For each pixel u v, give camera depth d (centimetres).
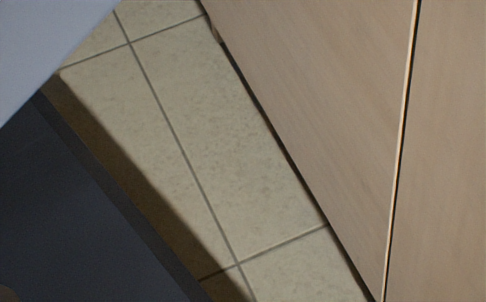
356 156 50.2
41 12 5.6
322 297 72.4
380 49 39.5
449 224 40.1
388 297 56.5
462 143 34.9
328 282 73.2
